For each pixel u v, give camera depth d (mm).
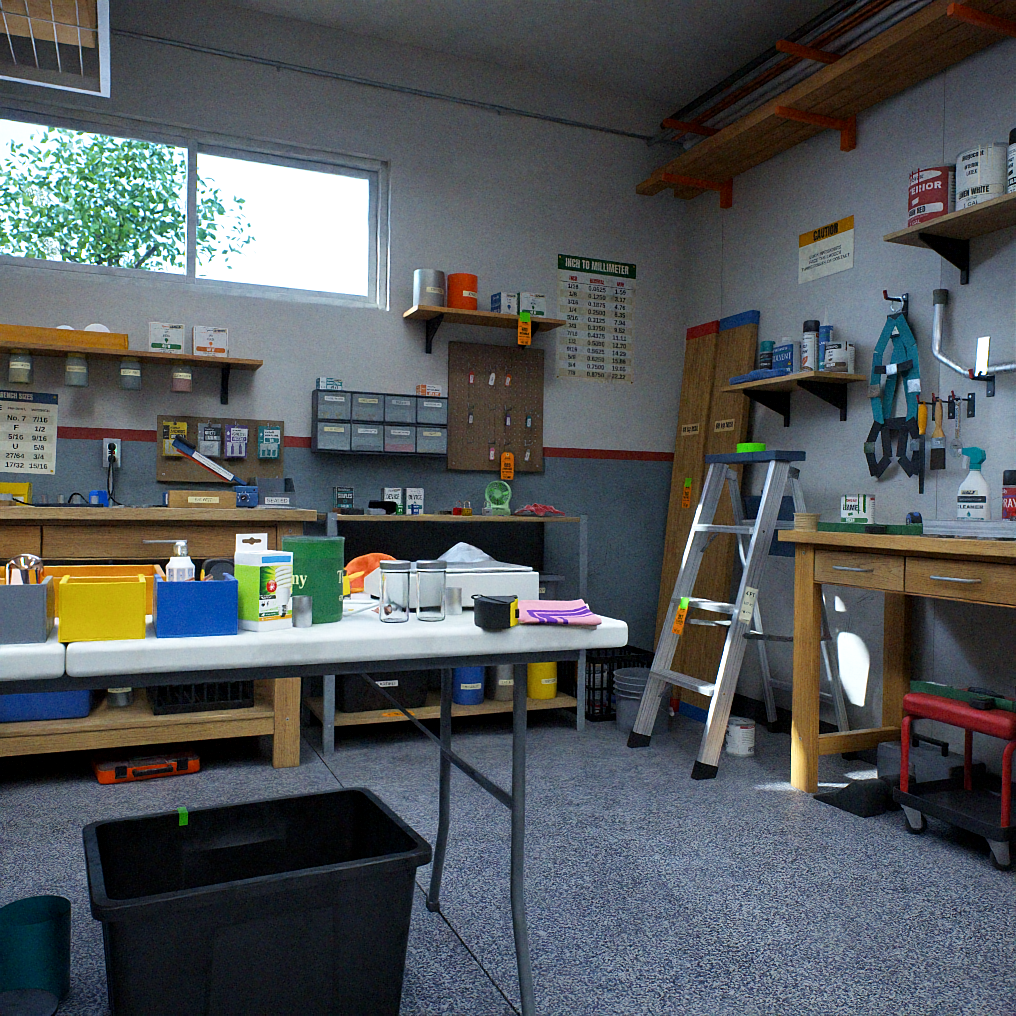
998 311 2871
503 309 3915
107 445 3414
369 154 3841
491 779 3068
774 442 3843
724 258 4177
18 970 1638
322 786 2964
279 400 3708
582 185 4240
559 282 4198
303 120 3731
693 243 4405
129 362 3395
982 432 2919
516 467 4100
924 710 2579
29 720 2955
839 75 3070
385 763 3234
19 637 1213
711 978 1803
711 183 4090
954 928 2034
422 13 3651
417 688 3575
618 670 3853
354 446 3783
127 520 2952
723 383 4059
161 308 3527
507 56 3993
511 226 4102
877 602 3313
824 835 2596
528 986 1601
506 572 1678
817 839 2564
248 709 3168
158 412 3528
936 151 3097
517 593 1678
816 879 2289
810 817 2745
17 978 1638
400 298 3903
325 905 1546
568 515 4235
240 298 3643
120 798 2815
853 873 2330
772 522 3246
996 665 2862
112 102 3449
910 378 3129
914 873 2337
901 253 3230
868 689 3348
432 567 1493
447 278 3871
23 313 3341
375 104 3848
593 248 4268
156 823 1758
